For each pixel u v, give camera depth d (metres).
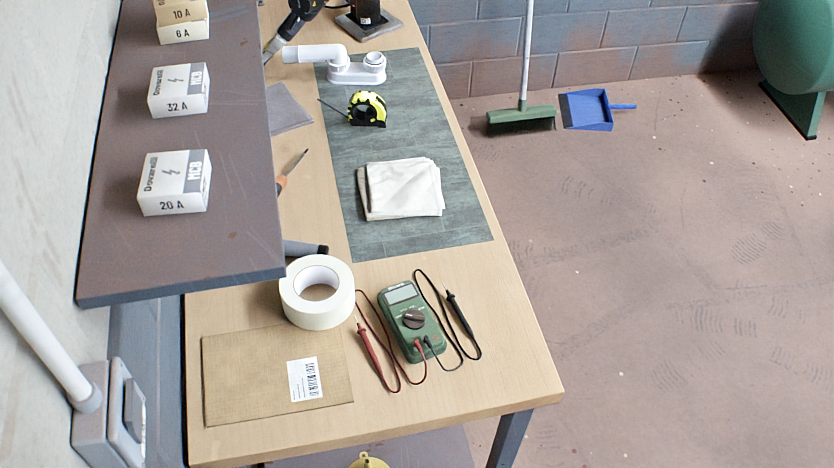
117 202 0.716
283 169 1.381
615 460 1.887
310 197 1.331
